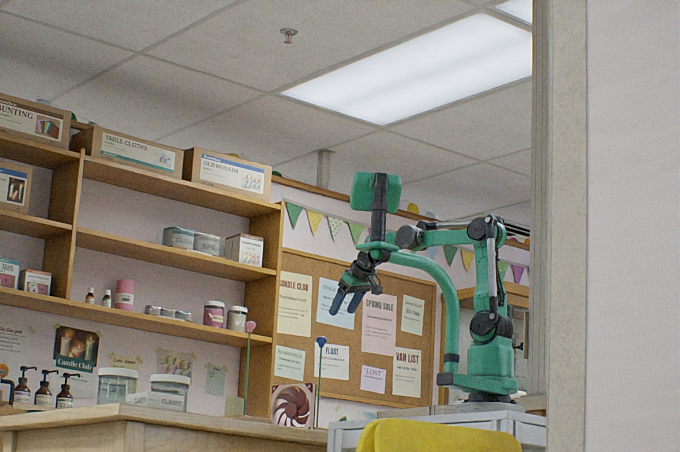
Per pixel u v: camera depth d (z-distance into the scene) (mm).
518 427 2350
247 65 5152
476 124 5674
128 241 5075
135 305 5310
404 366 6130
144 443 2602
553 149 1319
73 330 5111
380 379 6026
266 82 5322
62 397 4694
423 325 6247
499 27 4677
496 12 4542
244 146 6134
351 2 4533
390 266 6200
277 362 5683
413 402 6127
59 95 5574
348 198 6083
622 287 1217
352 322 5980
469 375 2652
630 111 1252
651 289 1190
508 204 6838
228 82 5336
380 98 5441
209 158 5411
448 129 5757
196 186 5316
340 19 4678
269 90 5409
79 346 5115
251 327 3004
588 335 1238
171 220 5487
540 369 3321
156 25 4806
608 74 1284
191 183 5303
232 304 5607
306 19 4693
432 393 6203
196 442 2677
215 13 4675
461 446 1465
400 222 6287
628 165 1241
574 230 1275
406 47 4903
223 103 5583
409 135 5863
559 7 1352
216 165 5425
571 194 1288
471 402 2598
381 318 6091
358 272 2955
